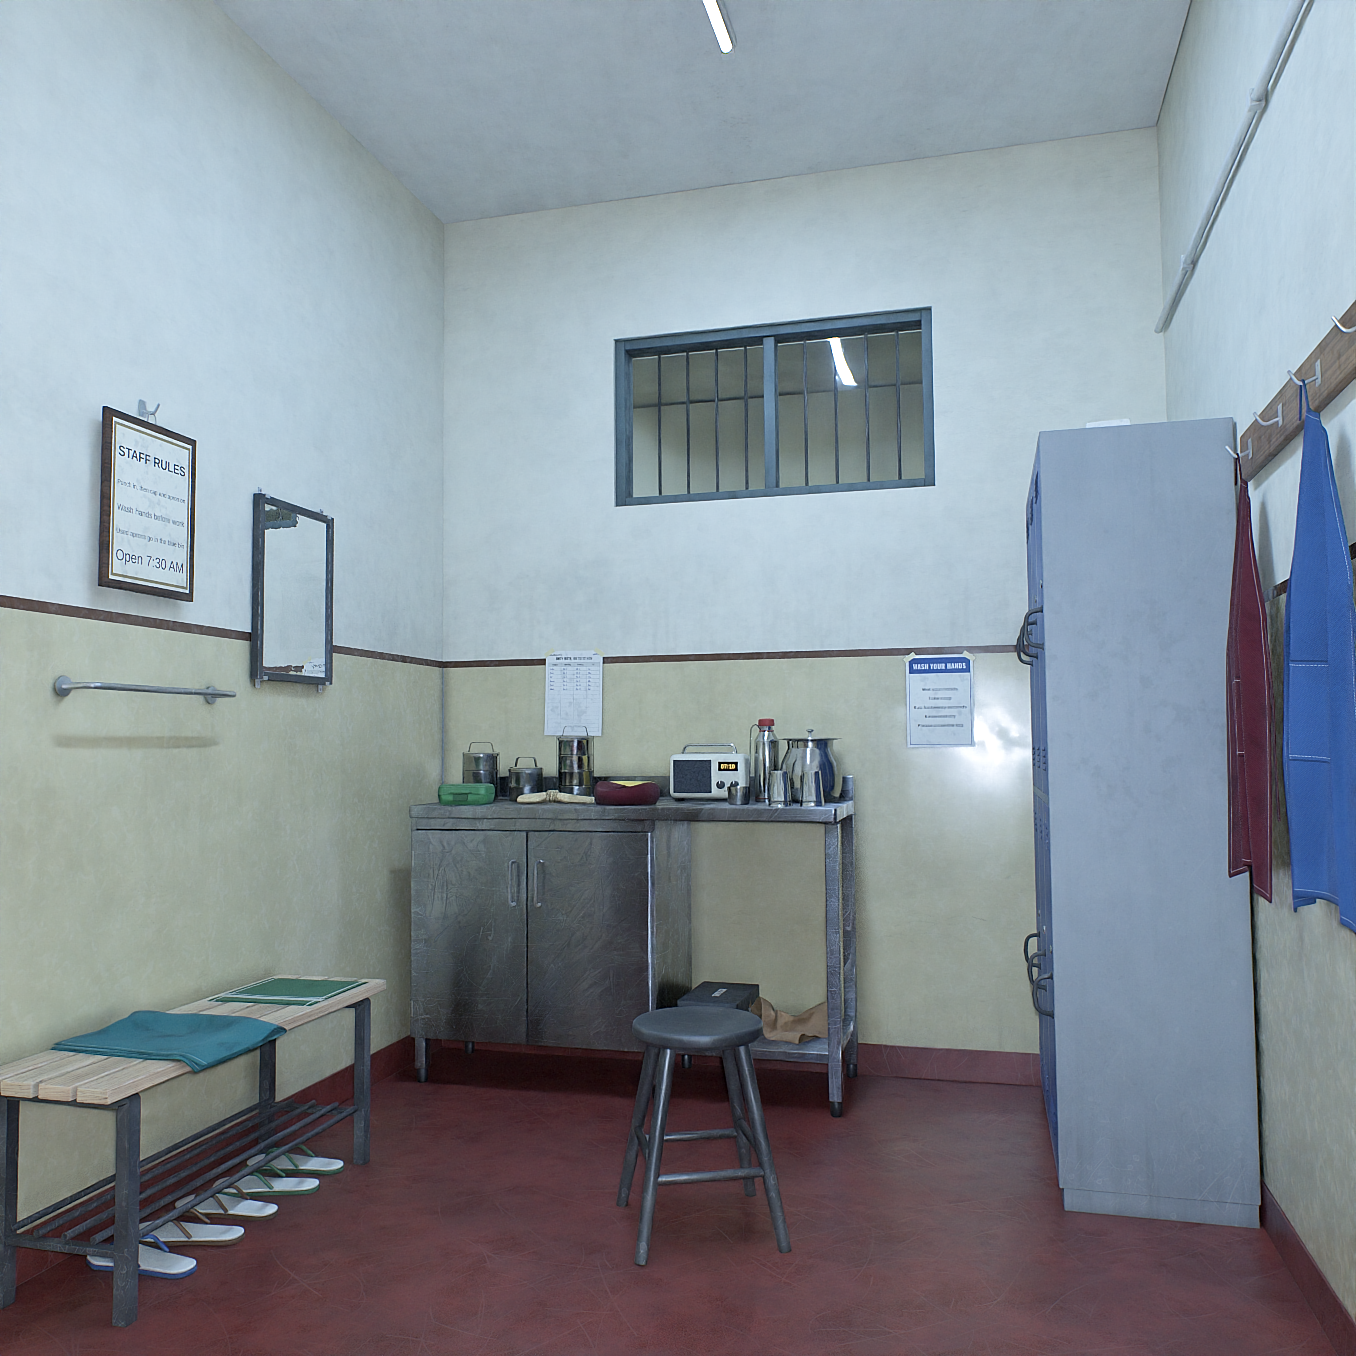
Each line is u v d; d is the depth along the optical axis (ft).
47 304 7.904
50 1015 7.789
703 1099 11.272
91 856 8.179
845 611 12.382
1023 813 11.794
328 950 11.091
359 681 11.755
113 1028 8.025
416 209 13.198
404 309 12.865
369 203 12.169
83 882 8.101
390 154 12.251
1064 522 8.786
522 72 10.779
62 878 7.917
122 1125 6.997
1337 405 6.135
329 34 10.182
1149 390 11.696
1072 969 8.600
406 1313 7.058
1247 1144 8.231
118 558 8.336
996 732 11.906
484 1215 8.525
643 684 12.930
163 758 8.920
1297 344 6.866
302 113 10.983
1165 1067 8.398
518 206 13.454
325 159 11.357
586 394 13.298
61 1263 7.784
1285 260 7.086
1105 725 8.631
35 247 7.813
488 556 13.510
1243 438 7.975
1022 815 11.796
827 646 12.412
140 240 8.802
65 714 7.976
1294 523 7.022
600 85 11.002
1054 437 8.839
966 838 11.928
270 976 10.186
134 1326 6.926
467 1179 9.237
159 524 8.760
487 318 13.680
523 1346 6.659
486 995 11.585
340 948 11.297
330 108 11.360
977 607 12.024
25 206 7.739
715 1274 7.545
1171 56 10.609
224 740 9.642
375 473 12.163
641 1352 6.583
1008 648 11.920
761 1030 8.243
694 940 12.620
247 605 9.986
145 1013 8.296
